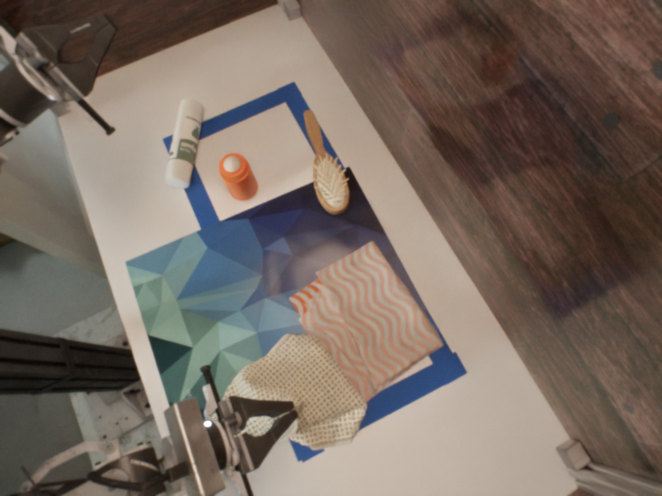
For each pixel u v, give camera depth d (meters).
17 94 0.420
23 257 1.489
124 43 0.763
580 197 0.347
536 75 0.331
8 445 1.280
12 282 1.459
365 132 0.737
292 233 0.677
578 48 0.283
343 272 0.647
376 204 0.691
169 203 0.702
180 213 0.695
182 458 0.367
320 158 0.685
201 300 0.645
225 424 0.444
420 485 0.553
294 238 0.674
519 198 0.430
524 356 0.588
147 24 0.752
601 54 0.269
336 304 0.625
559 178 0.361
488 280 0.588
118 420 0.847
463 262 0.642
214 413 0.581
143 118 0.761
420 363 0.605
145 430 0.848
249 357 0.614
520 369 0.598
